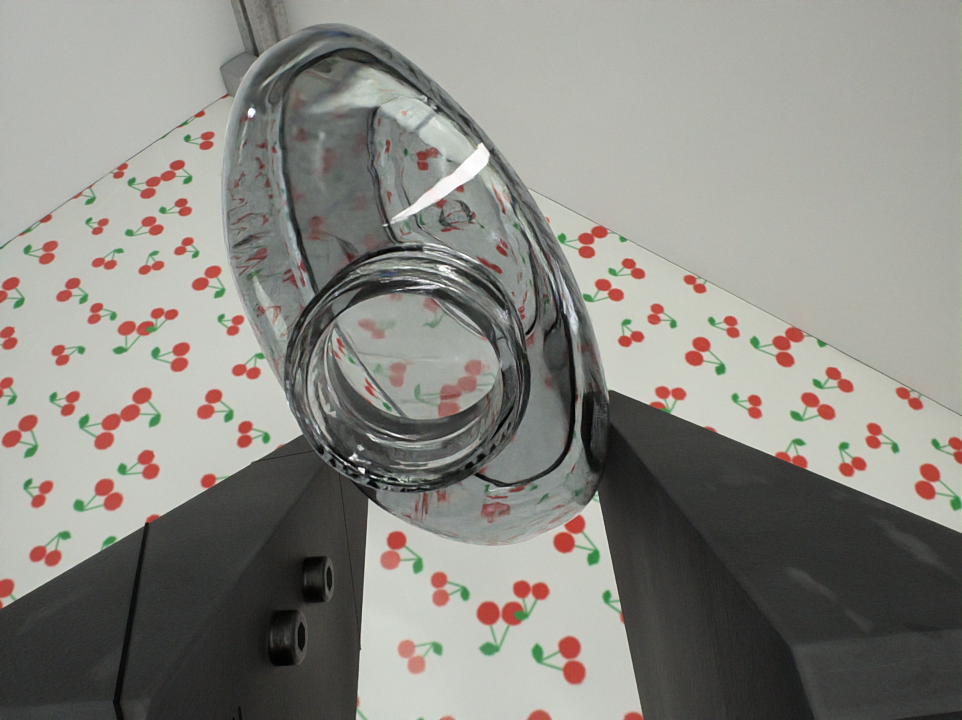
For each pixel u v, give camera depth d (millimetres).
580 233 678
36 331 618
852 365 593
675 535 75
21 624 59
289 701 76
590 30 538
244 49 789
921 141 439
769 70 471
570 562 503
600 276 649
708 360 597
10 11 574
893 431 559
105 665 51
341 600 104
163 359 601
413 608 486
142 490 535
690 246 628
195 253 668
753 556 60
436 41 650
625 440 99
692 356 599
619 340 609
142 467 545
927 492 530
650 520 87
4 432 563
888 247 505
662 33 502
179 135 763
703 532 66
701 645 68
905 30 402
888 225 493
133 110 716
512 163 702
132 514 524
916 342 545
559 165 662
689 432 100
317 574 85
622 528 108
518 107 643
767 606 52
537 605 487
